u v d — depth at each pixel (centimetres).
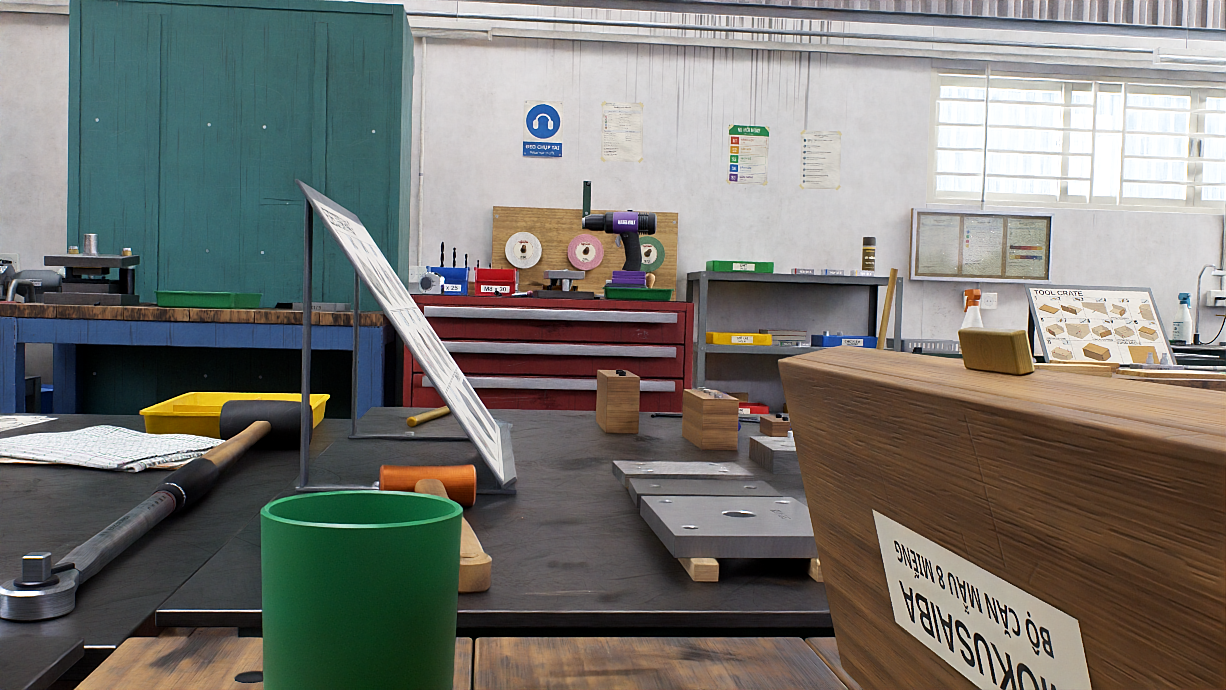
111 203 318.4
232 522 98.9
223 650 57.2
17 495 108.7
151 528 95.5
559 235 583.0
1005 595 29.8
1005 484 28.4
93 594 74.6
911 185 605.9
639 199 592.5
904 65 602.8
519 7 582.6
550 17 579.4
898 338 567.6
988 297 608.6
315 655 43.6
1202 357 413.2
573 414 179.9
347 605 43.4
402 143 331.2
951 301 610.6
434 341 134.0
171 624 64.2
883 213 605.1
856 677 47.6
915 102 604.2
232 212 321.4
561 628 70.9
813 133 599.6
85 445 133.3
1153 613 22.7
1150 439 21.4
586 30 586.3
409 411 177.4
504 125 584.4
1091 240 616.5
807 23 597.0
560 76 586.0
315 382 325.1
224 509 104.7
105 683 52.0
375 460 124.1
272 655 44.8
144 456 126.7
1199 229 622.1
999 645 31.0
